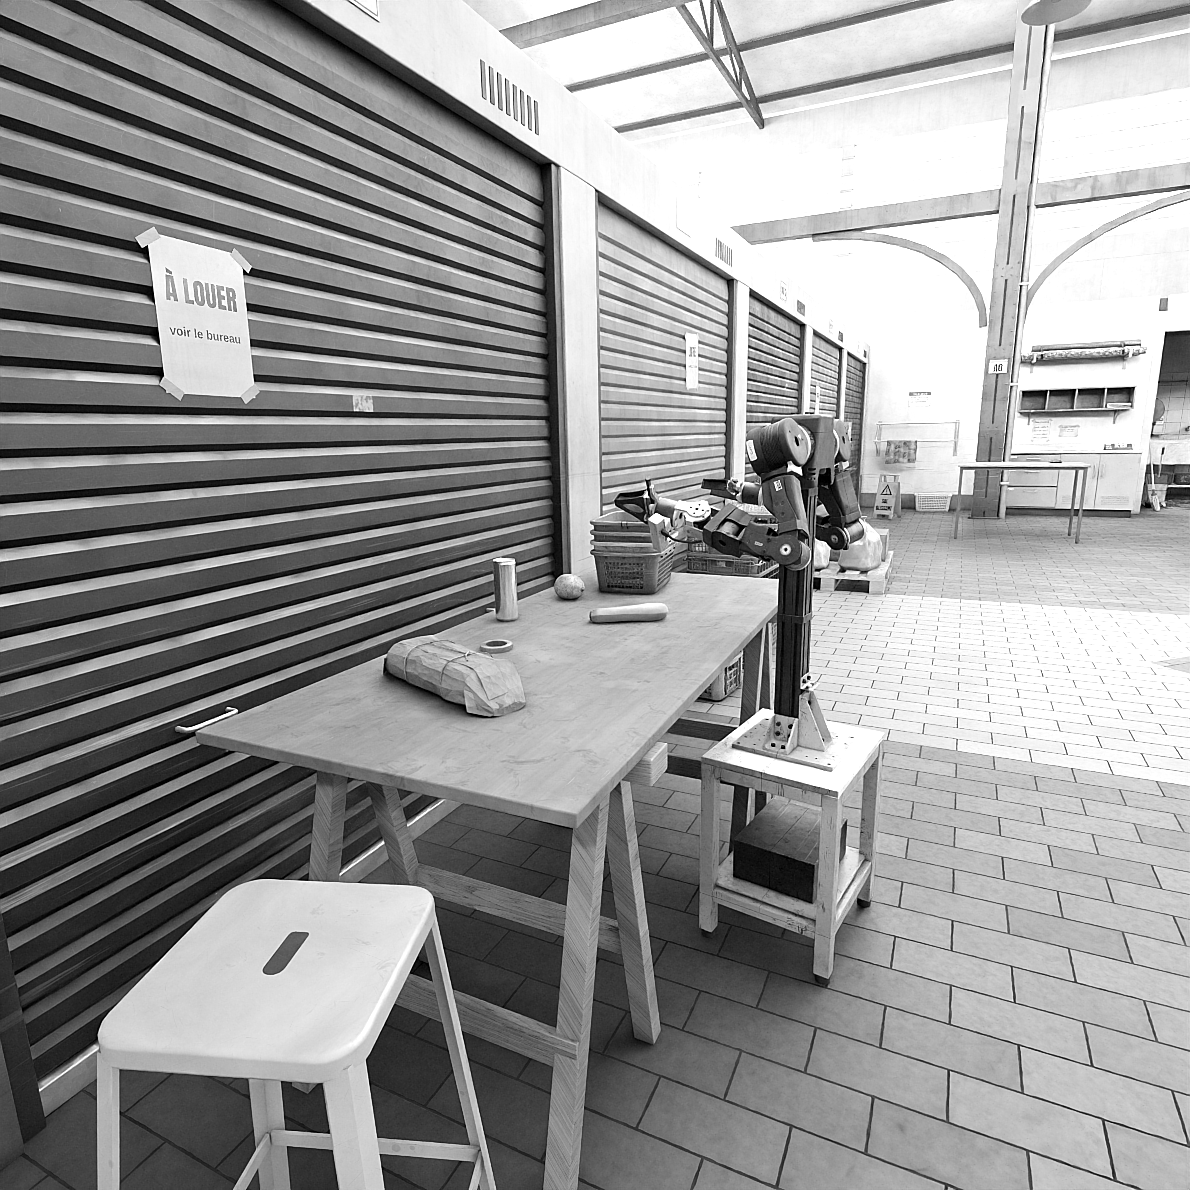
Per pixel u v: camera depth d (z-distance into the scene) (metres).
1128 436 9.973
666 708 1.282
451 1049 1.016
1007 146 8.977
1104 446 10.017
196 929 0.870
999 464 7.928
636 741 1.148
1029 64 8.731
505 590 1.873
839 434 1.712
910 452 10.694
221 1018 0.735
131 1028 0.725
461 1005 1.256
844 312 15.447
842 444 1.720
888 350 11.020
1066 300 13.779
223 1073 0.699
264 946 0.838
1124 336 9.777
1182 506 10.866
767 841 1.771
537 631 1.798
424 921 0.881
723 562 3.767
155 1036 0.715
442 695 1.318
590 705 1.303
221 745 1.200
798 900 1.710
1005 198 9.088
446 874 1.618
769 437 1.473
